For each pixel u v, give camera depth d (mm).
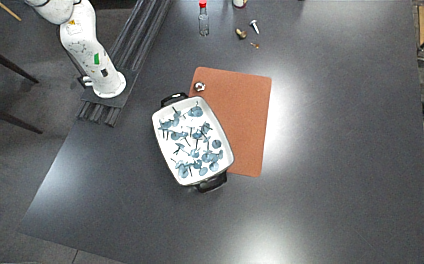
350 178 914
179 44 1180
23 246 1551
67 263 1510
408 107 1033
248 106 1036
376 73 1104
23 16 2357
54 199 892
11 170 1749
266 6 1280
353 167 931
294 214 865
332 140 976
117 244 831
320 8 1271
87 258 1520
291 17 1247
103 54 876
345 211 867
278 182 911
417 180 910
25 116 1923
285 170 929
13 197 1673
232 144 969
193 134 968
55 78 2066
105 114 1031
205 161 934
